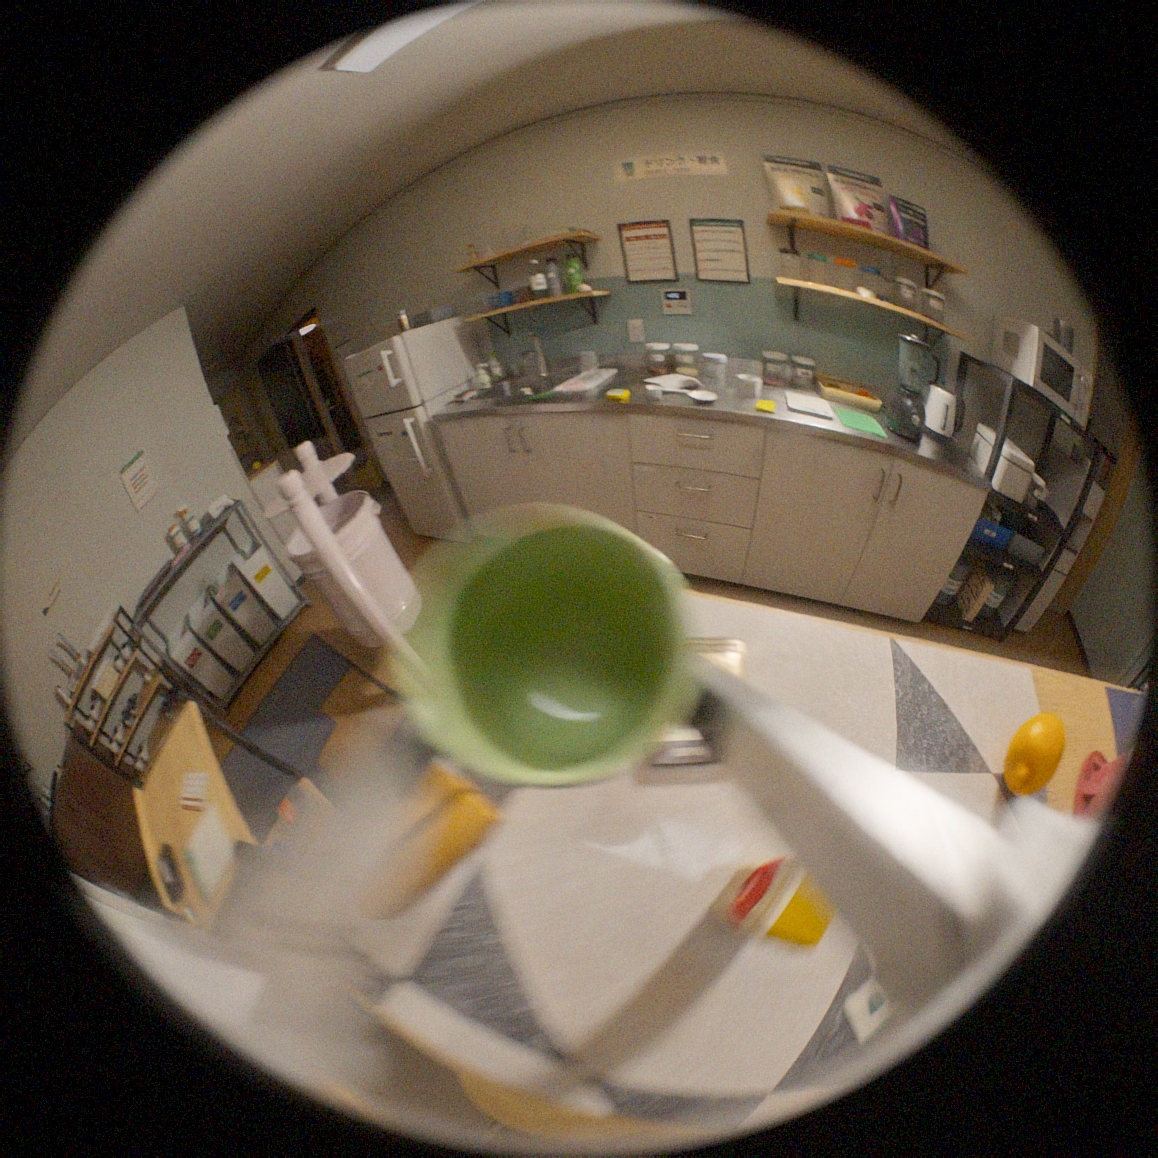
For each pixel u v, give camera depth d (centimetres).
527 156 78.4
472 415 141.8
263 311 178.0
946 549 80.8
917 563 92.4
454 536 207.7
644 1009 9.0
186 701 36.9
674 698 8.7
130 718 67.2
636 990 10.4
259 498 180.1
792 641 27.9
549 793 22.6
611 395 115.0
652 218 93.3
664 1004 9.1
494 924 15.1
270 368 248.0
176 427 98.6
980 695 16.3
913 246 36.0
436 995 9.9
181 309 62.6
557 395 131.4
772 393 110.3
